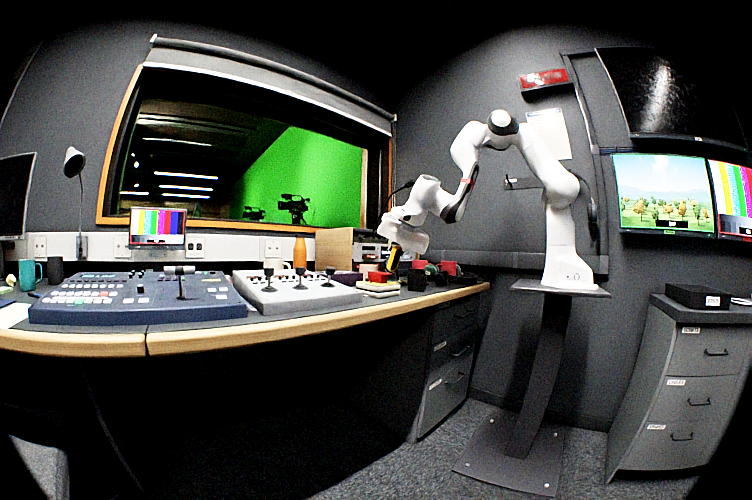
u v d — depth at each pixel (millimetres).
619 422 495
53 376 297
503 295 1155
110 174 627
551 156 648
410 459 793
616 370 646
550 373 649
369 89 1588
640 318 588
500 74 1058
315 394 1308
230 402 1013
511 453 691
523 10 797
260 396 1133
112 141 581
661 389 277
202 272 624
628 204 606
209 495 451
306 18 1151
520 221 1085
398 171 1709
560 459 567
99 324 234
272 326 407
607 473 340
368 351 1120
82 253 502
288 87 1136
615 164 631
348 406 1207
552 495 402
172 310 337
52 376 291
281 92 1106
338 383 1316
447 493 579
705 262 286
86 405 450
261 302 470
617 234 701
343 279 888
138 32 471
